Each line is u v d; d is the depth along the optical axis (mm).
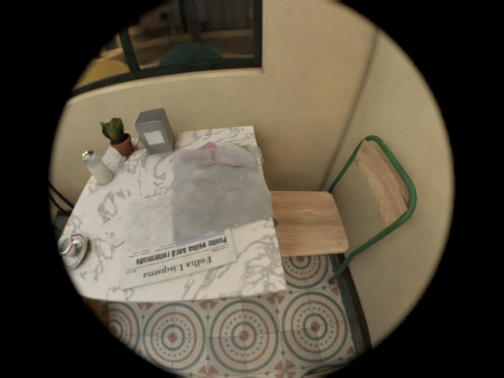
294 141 1013
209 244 464
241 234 487
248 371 764
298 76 743
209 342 858
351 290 978
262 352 826
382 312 712
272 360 799
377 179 632
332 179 1188
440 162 447
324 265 1118
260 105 835
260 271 423
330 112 887
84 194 589
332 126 954
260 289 397
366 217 853
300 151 1074
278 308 968
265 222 509
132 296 382
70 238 413
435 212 476
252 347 843
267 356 813
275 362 791
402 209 488
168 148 719
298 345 841
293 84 769
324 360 778
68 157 927
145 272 415
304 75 741
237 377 743
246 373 759
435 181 473
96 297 371
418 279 528
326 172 1240
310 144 1039
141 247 458
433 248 476
